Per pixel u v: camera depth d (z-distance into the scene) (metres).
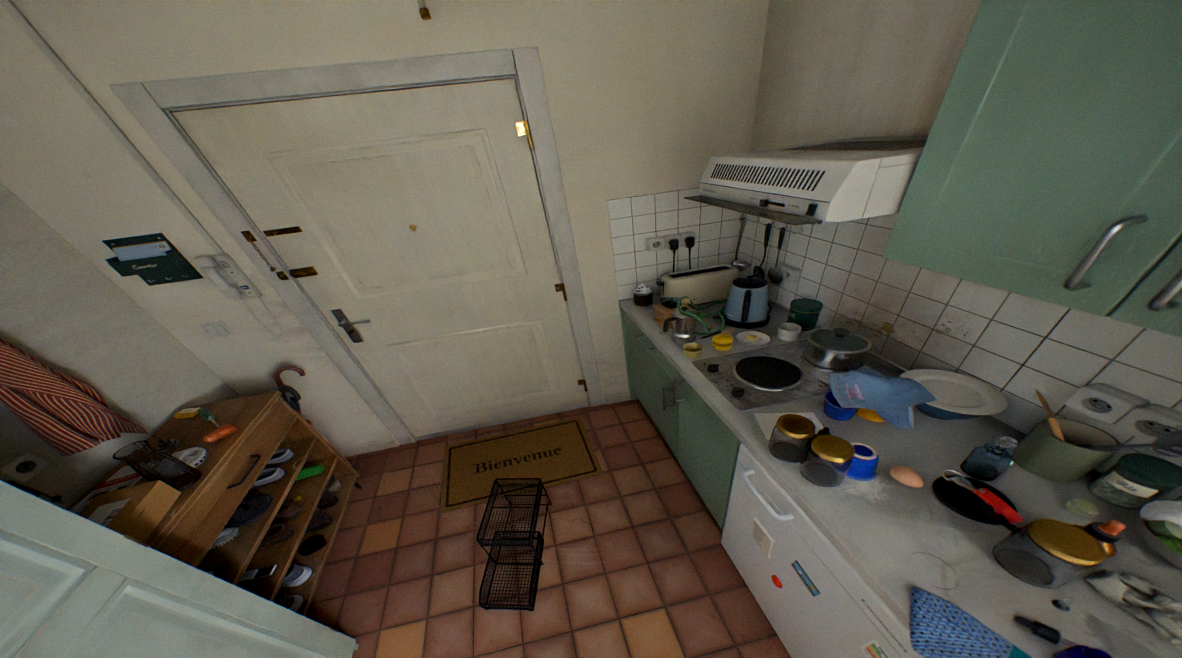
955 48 0.807
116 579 0.691
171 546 0.946
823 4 1.054
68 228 1.226
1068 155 0.473
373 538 1.638
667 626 1.236
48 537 0.622
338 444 2.061
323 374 1.764
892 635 0.647
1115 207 0.449
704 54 1.278
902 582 0.637
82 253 1.277
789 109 1.271
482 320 1.756
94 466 1.137
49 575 0.614
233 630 0.874
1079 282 0.496
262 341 1.602
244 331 1.559
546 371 2.030
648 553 1.455
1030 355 0.833
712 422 1.193
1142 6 0.393
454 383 1.953
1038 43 0.469
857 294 1.218
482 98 1.233
